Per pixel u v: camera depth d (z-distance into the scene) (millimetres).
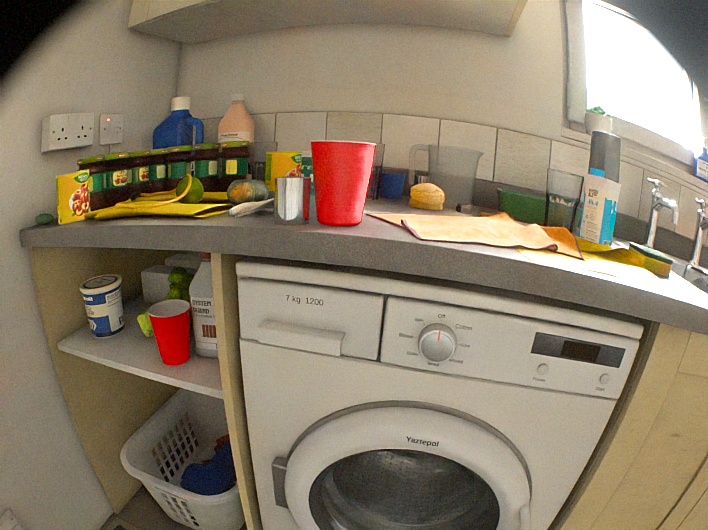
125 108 800
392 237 450
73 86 593
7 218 549
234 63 912
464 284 503
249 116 879
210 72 936
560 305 463
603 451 511
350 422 575
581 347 462
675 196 742
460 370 524
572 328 460
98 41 591
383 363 557
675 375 425
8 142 481
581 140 789
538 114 795
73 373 820
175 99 847
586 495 543
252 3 631
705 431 438
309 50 858
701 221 669
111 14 576
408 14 694
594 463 536
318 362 579
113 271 922
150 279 952
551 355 479
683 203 739
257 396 638
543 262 412
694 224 749
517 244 466
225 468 1147
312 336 529
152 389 1181
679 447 466
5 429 607
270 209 550
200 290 686
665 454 479
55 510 755
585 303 405
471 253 420
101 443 942
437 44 777
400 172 950
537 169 855
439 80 826
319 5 668
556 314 457
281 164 732
